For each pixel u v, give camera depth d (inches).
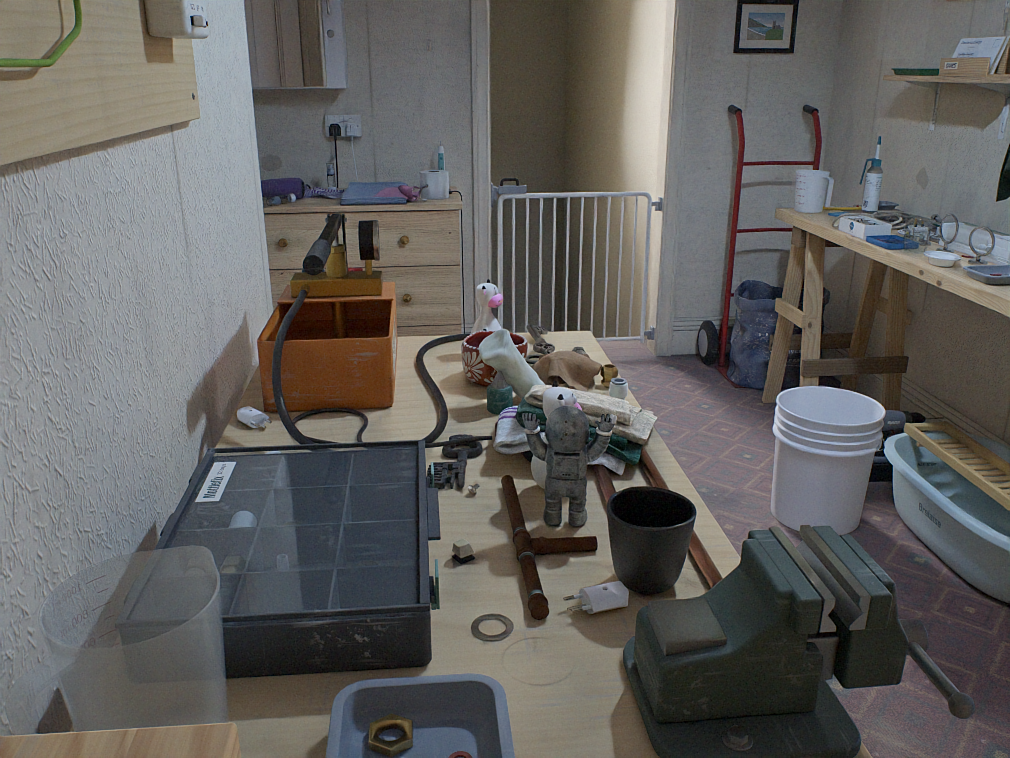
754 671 24.84
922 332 121.80
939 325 117.66
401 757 24.54
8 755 11.70
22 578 25.76
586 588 31.45
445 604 31.86
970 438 99.95
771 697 25.24
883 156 130.31
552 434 35.32
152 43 38.43
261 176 141.57
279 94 137.44
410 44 136.73
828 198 119.35
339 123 138.57
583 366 52.81
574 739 25.40
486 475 41.92
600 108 217.75
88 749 11.82
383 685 25.93
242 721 26.12
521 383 49.77
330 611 27.36
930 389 120.34
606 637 29.97
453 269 128.96
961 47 104.98
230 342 54.96
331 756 23.22
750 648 24.53
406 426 47.67
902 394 126.40
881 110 130.32
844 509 96.32
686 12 138.34
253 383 54.23
